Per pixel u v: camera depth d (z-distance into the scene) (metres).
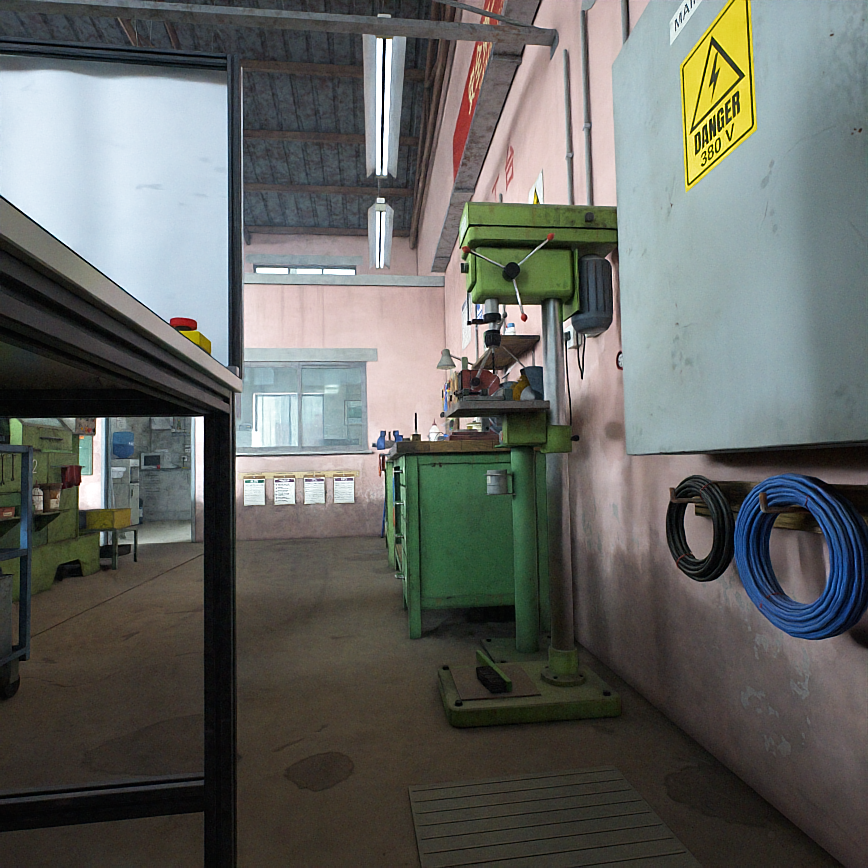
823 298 0.744
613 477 1.884
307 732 1.511
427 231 7.987
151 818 1.147
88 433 4.132
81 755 1.413
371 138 3.298
